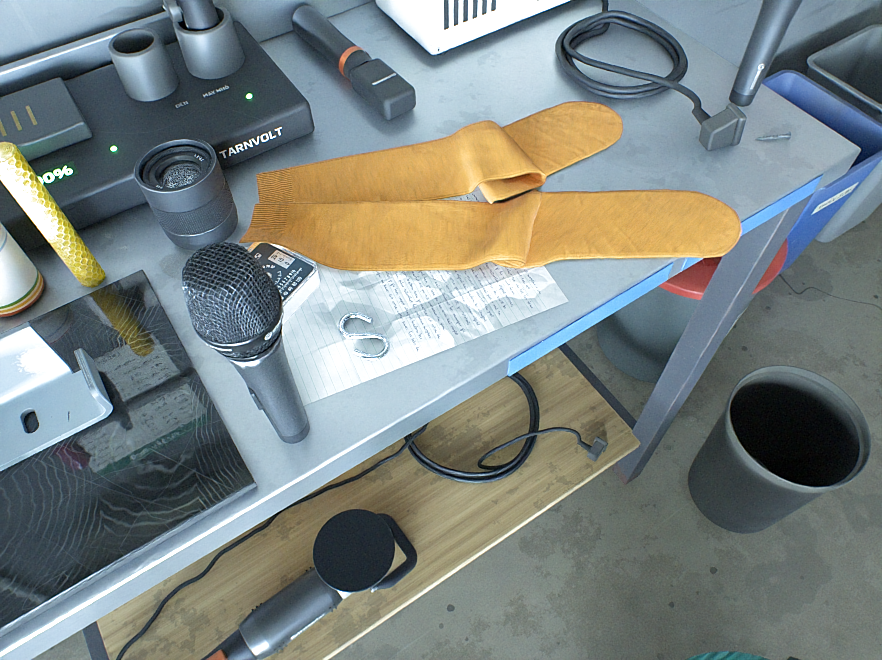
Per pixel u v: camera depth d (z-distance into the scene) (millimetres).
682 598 1200
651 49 715
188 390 474
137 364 487
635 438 1183
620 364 1448
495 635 1171
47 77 640
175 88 627
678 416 1404
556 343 532
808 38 1500
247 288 317
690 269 1163
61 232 494
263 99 616
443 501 1125
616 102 666
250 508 440
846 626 1168
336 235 568
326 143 640
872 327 1521
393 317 522
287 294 514
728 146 626
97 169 567
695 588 1209
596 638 1165
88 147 583
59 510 426
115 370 485
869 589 1202
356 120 658
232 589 1051
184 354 492
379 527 994
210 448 449
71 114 581
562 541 1261
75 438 455
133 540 414
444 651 1158
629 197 587
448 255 553
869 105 1367
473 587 1217
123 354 493
